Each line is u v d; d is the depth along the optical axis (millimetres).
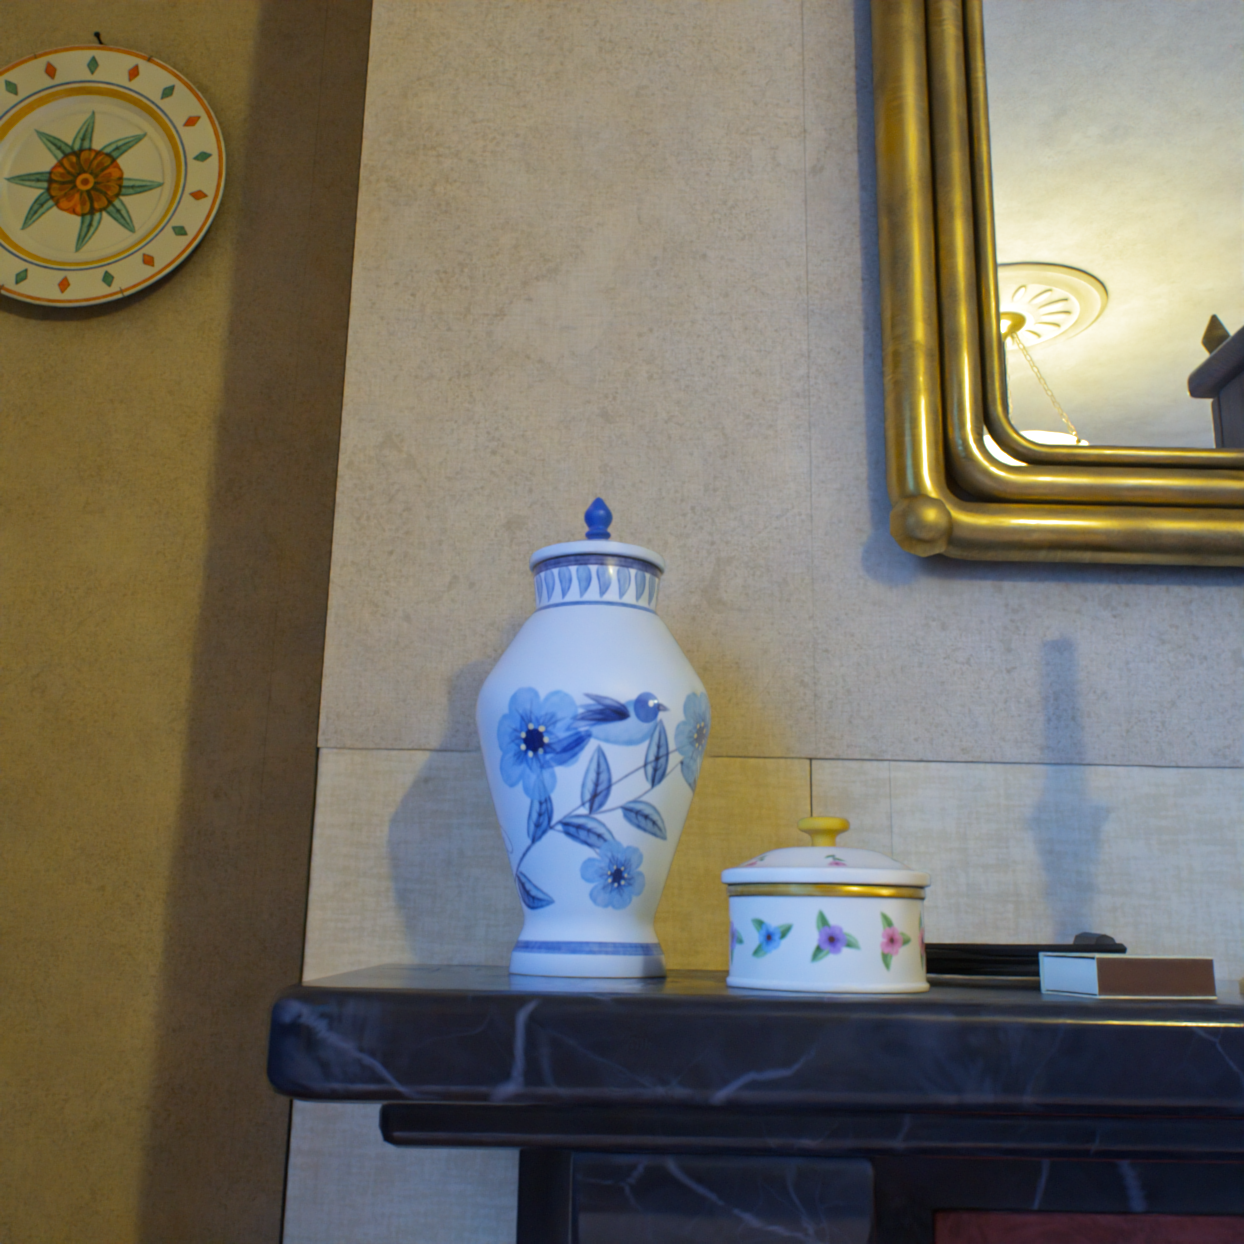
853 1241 482
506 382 780
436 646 740
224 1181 1022
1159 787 730
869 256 804
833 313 795
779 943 494
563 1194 571
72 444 1166
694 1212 482
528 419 774
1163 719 738
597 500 655
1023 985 577
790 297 797
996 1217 568
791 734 732
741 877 510
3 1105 1032
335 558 752
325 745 725
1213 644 749
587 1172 485
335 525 756
